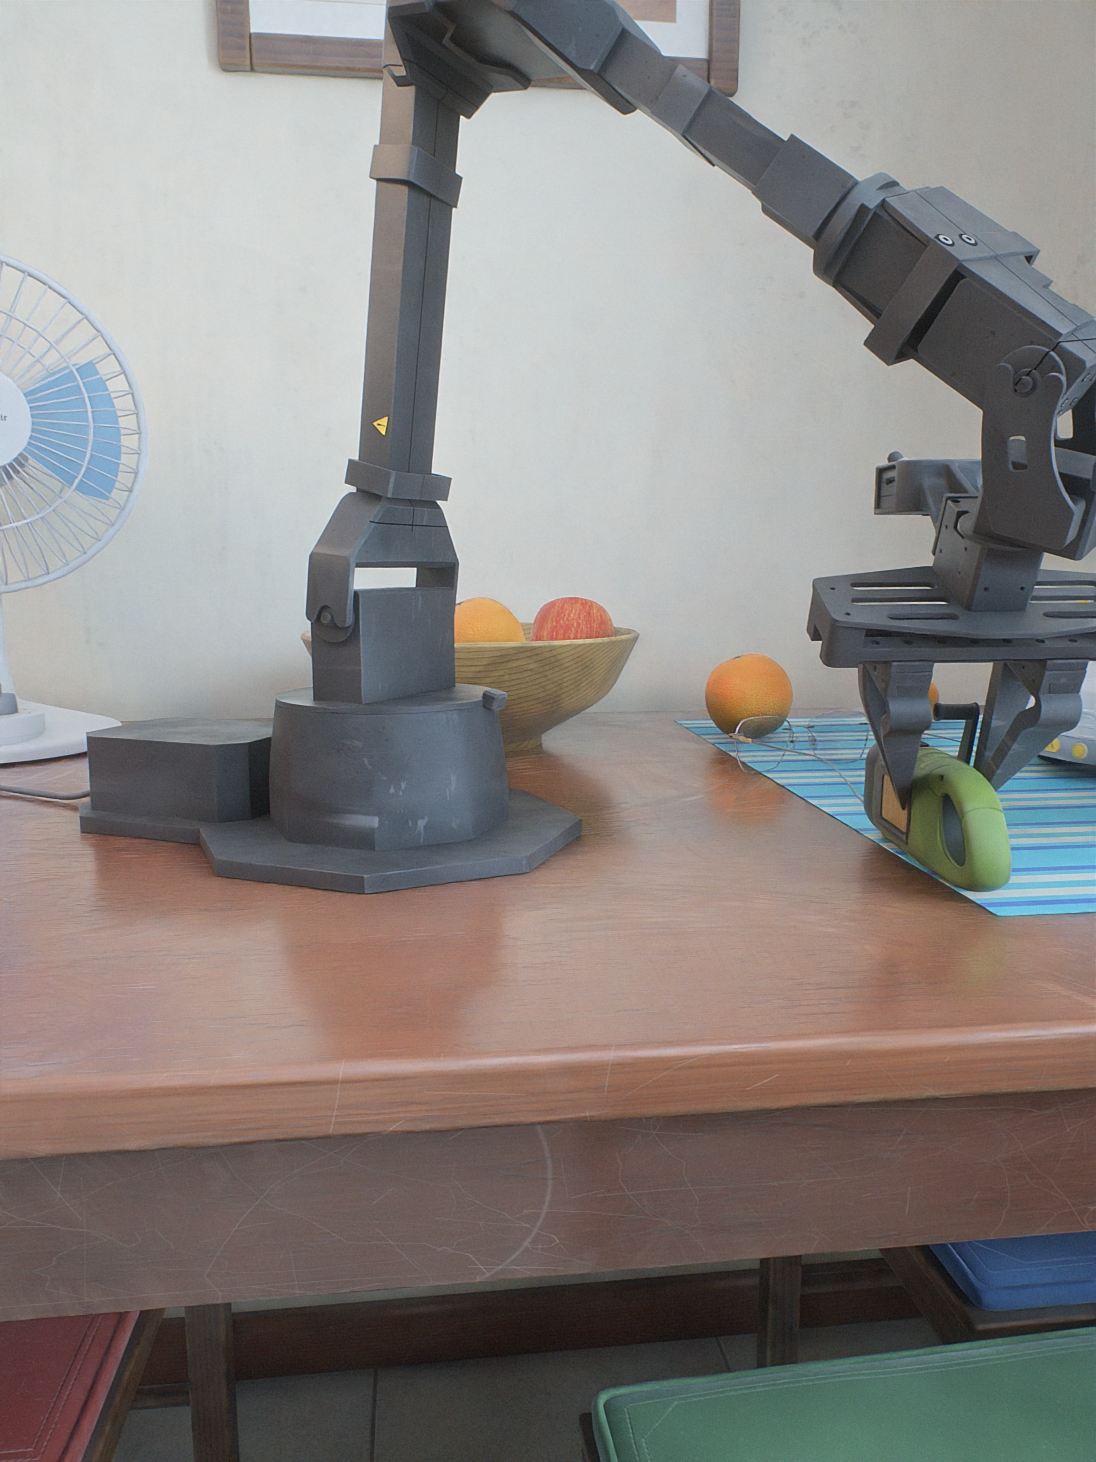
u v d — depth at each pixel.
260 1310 1.197
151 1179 0.373
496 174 1.045
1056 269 1.128
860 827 0.622
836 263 0.441
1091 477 0.412
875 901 0.489
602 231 1.066
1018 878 0.521
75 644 1.064
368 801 0.537
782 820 0.643
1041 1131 0.414
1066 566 1.180
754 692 0.892
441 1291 1.221
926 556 1.159
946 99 1.087
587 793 0.719
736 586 1.138
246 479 1.060
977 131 1.096
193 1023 0.360
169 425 1.043
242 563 1.072
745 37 1.054
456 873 0.518
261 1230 0.381
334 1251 0.386
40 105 0.987
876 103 1.079
